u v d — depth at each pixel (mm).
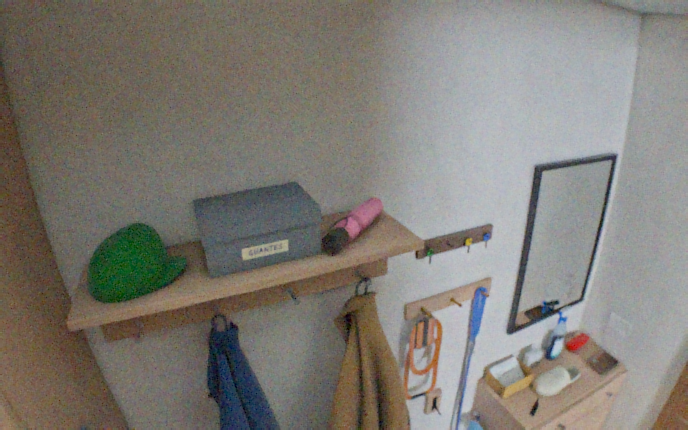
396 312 1324
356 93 983
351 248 907
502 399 1588
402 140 1089
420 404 1592
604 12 1226
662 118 1353
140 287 731
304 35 876
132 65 748
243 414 979
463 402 1730
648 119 1410
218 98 852
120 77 746
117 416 985
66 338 776
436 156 1155
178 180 882
